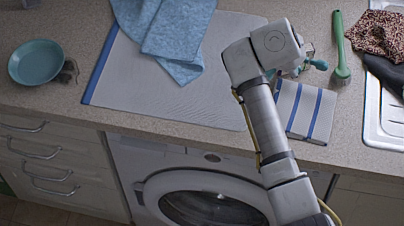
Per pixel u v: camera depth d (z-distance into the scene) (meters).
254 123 0.951
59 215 2.101
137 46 1.378
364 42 1.347
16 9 1.464
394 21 1.368
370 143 1.210
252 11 1.438
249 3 1.454
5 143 1.584
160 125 1.251
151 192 1.562
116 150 1.491
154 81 1.319
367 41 1.344
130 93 1.301
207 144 1.231
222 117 1.256
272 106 0.952
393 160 1.189
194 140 1.229
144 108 1.277
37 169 1.692
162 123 1.254
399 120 1.250
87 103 1.286
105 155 1.499
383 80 1.314
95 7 1.458
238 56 0.967
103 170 1.577
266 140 0.933
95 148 1.469
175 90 1.304
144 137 1.269
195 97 1.290
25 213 2.106
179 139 1.240
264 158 0.932
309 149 1.210
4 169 1.763
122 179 1.645
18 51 1.357
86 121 1.268
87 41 1.393
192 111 1.267
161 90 1.302
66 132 1.430
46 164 1.645
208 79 1.317
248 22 1.413
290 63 1.072
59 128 1.423
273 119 0.941
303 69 1.322
